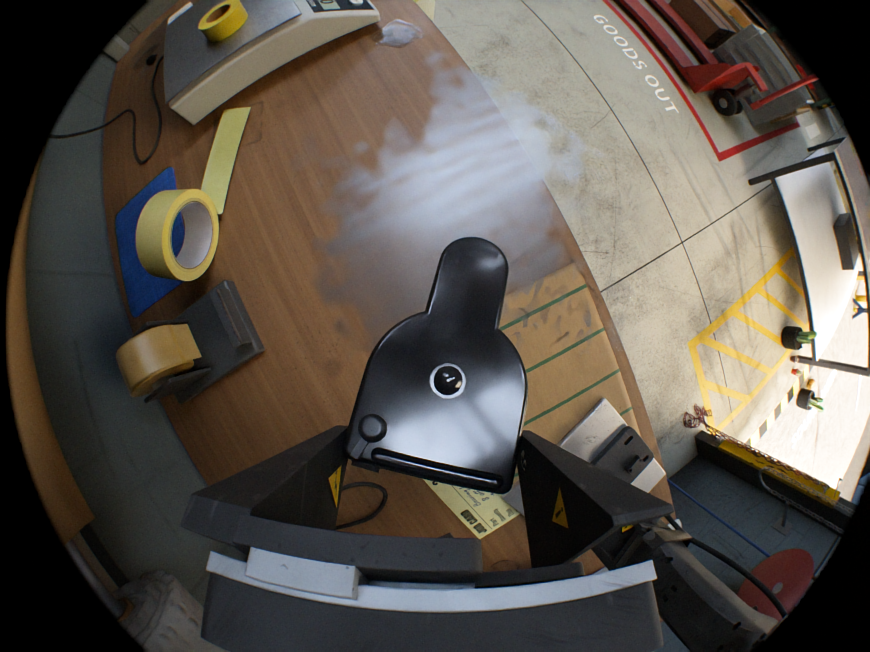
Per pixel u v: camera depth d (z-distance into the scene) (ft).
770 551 2.031
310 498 0.320
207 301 1.100
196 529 0.173
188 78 0.819
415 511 1.280
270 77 1.114
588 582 0.171
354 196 1.185
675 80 4.178
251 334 1.133
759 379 4.656
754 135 4.363
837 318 4.012
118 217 1.087
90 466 0.621
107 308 1.020
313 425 1.230
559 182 4.174
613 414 1.270
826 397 5.021
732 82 3.731
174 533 0.871
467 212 1.213
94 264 0.972
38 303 0.533
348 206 1.186
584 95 4.109
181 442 1.209
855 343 5.159
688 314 4.431
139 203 1.096
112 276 1.102
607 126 4.163
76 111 0.613
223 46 0.820
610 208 4.242
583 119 4.134
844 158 1.775
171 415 1.182
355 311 1.213
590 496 0.251
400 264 1.213
